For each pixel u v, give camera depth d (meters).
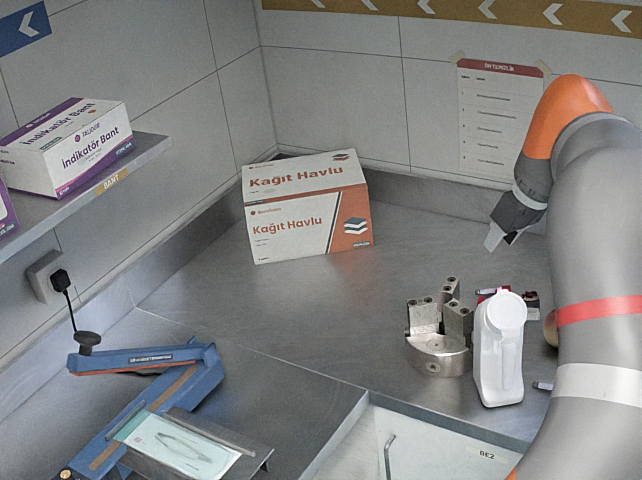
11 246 1.097
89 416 1.473
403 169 1.952
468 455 1.418
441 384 1.427
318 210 1.790
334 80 1.918
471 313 1.384
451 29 1.656
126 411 1.385
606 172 0.710
